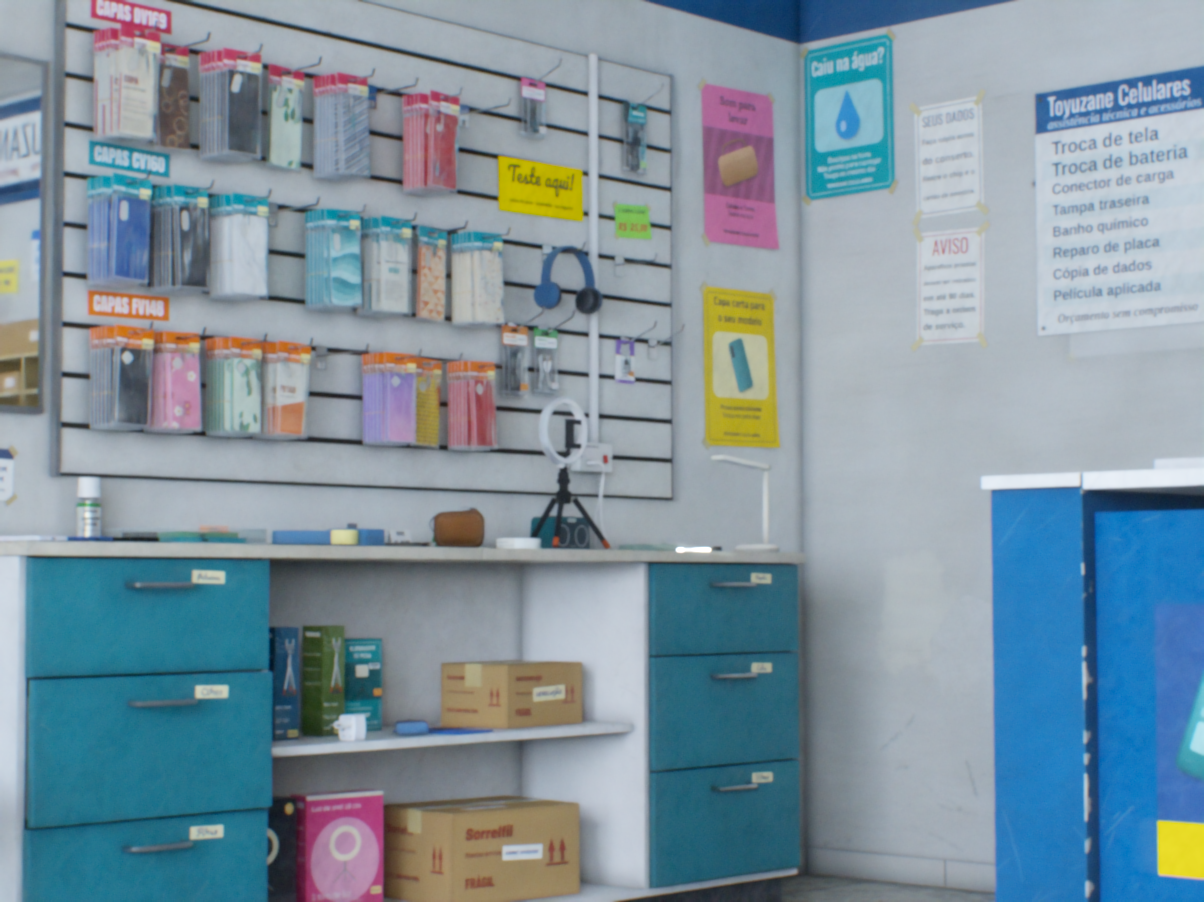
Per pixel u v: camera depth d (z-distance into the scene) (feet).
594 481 18.672
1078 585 11.524
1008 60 19.492
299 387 16.059
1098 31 18.912
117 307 15.311
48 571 13.302
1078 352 18.920
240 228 15.704
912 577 19.946
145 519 15.487
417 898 16.313
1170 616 11.243
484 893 16.217
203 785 14.006
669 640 17.277
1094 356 18.817
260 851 14.356
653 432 19.227
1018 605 11.756
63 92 15.055
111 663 13.596
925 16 20.088
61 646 13.347
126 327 14.996
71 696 13.337
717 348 19.967
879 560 20.190
